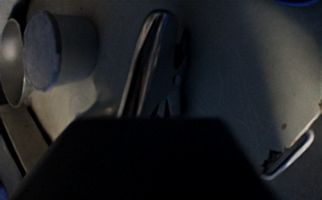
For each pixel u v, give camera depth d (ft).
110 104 1.107
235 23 0.711
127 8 0.945
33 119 1.683
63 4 1.208
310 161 3.171
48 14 0.896
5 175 1.451
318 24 0.563
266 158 0.735
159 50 0.687
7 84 1.518
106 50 1.059
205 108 0.832
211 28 0.761
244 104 0.748
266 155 0.733
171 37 0.718
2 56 1.489
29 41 1.034
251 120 0.744
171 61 0.744
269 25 0.651
